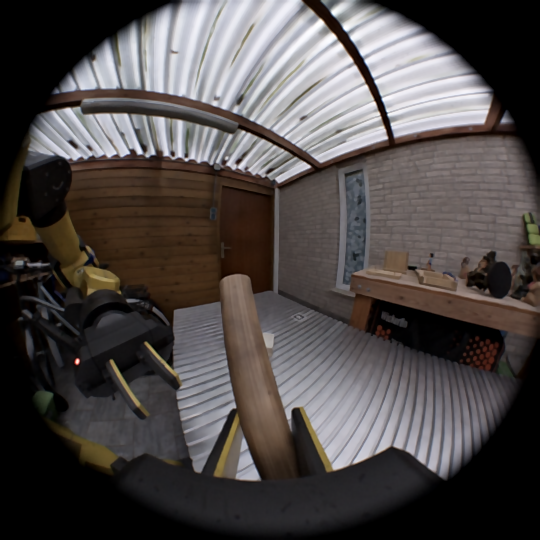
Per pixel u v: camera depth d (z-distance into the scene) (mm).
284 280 2292
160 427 343
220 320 611
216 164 1498
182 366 313
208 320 598
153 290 1316
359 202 1245
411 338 446
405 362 274
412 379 205
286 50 232
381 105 398
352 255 1393
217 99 552
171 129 731
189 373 287
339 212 1420
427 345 379
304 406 221
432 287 342
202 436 129
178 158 1225
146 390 555
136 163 927
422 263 735
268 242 2317
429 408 103
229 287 116
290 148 1114
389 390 205
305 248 1851
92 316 77
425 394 145
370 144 885
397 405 155
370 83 282
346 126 775
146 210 1155
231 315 97
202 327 534
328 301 1576
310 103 627
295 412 58
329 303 1564
